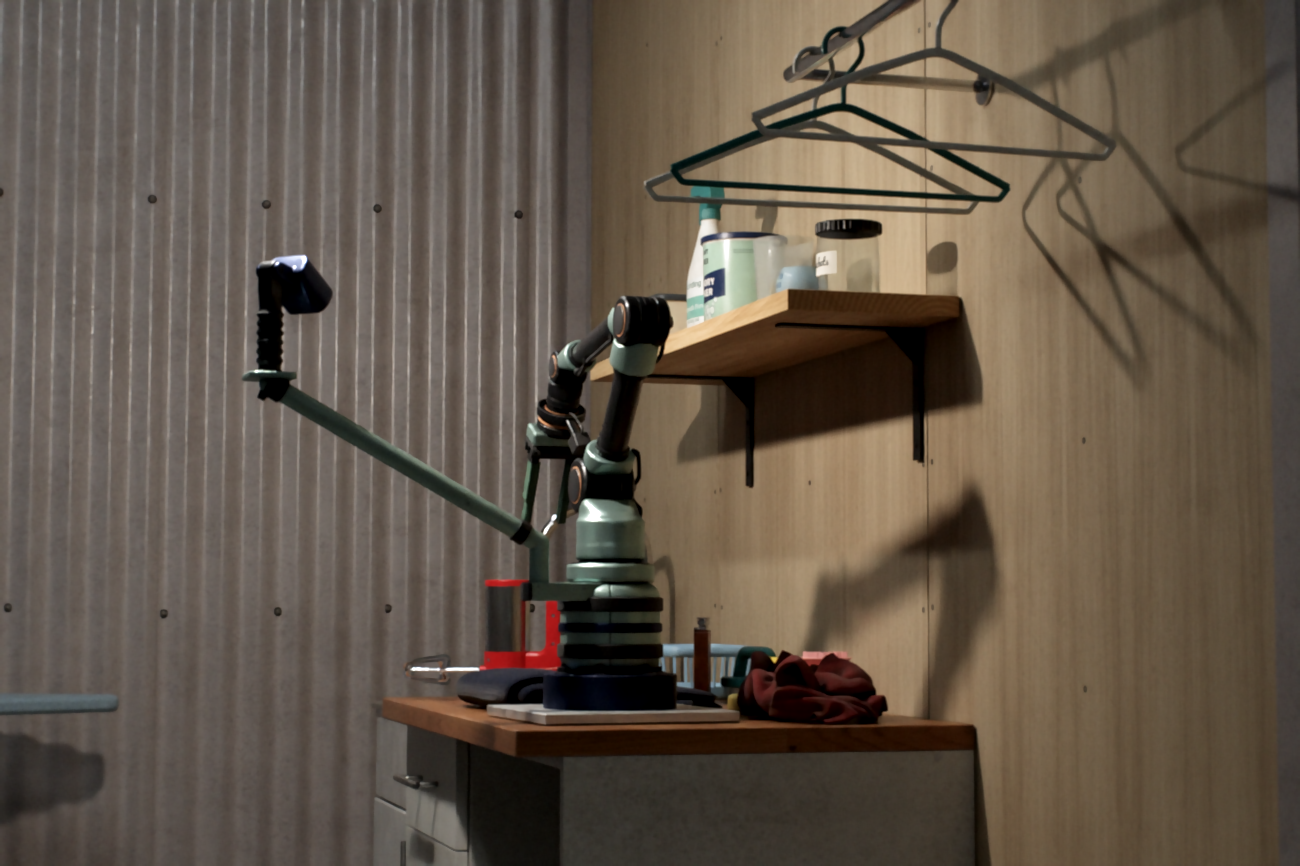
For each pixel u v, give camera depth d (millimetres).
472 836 3285
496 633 3550
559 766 2785
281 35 4766
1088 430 2637
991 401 2895
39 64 4612
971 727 2915
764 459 3742
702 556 4055
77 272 4605
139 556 4604
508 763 3307
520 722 2924
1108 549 2583
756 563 3769
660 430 4329
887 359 3236
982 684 2902
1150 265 2504
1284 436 2233
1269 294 2269
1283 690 2224
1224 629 2337
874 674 3256
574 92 4915
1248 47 2317
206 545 4653
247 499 4681
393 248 4803
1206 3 2400
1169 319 2461
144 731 4579
